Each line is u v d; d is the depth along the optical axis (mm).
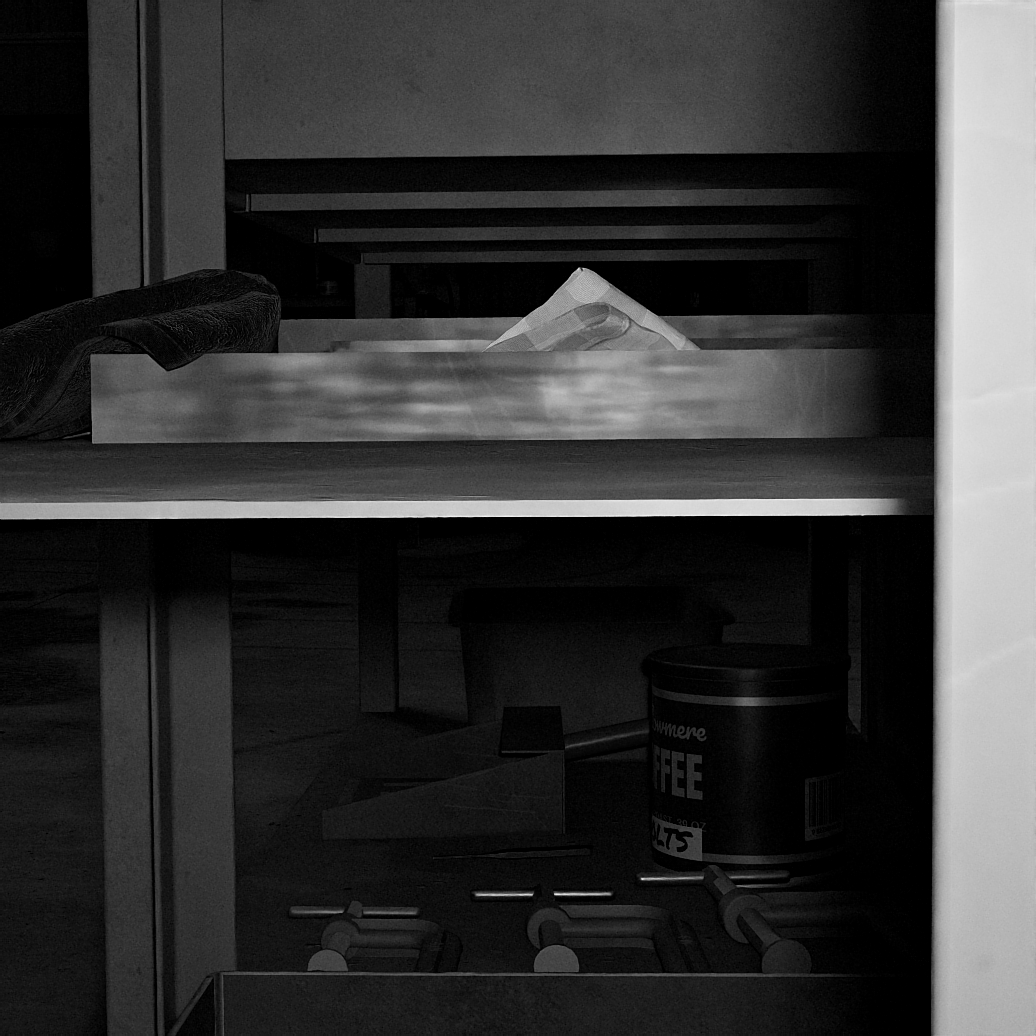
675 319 1050
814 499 405
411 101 1341
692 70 1333
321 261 9048
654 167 1547
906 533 2349
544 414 802
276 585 6547
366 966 1532
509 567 7111
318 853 1899
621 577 6727
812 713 1759
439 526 9102
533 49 1336
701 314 11908
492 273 11819
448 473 524
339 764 2337
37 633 5344
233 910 1242
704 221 2090
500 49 1337
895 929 1527
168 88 1214
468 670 2323
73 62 11807
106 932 1331
